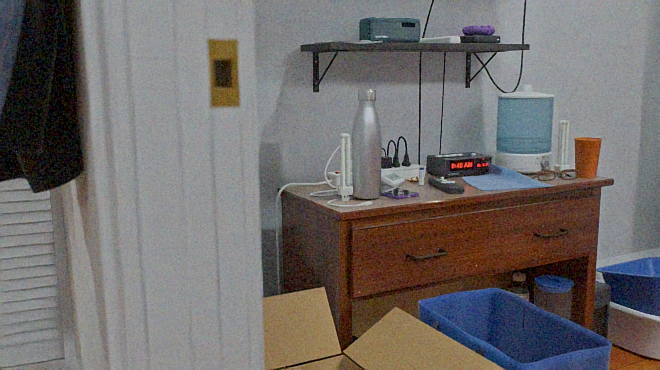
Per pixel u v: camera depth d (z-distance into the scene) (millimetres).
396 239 1526
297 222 1673
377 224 1518
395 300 1981
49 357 1778
